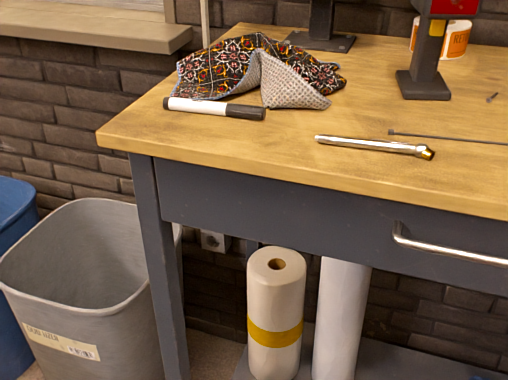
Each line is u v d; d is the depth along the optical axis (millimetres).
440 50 672
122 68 1180
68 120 1321
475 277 576
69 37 1043
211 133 607
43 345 1175
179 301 827
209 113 645
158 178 660
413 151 552
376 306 1310
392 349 1302
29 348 1490
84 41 1035
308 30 889
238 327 1543
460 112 652
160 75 1157
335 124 625
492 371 1246
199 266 1453
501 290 574
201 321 1593
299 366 1261
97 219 1392
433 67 687
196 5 1031
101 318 1041
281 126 622
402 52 847
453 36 794
